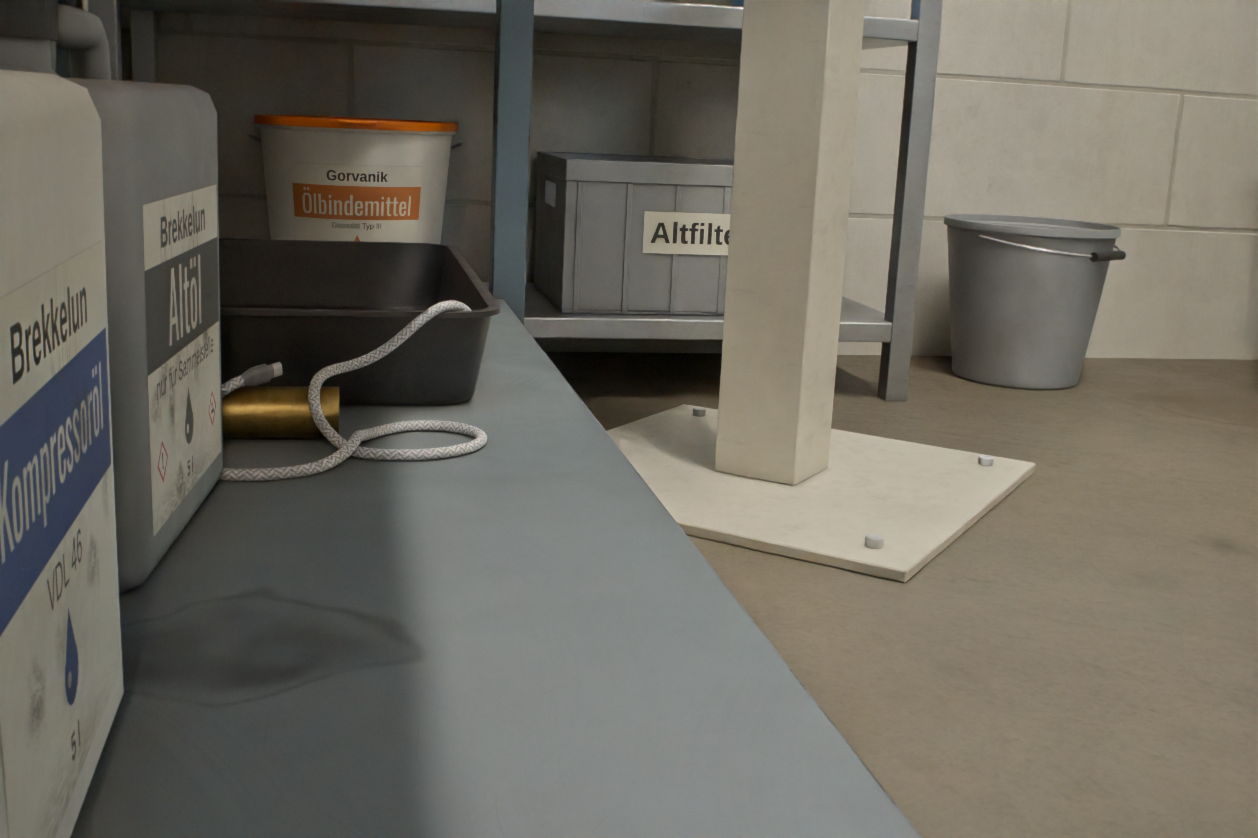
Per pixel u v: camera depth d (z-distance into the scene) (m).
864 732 0.909
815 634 1.080
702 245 1.931
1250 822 0.808
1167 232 2.476
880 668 1.018
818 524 1.335
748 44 1.408
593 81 2.193
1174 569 1.285
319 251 1.401
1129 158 2.426
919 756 0.878
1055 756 0.885
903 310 1.979
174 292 0.627
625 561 0.674
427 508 0.745
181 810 0.417
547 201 2.168
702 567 0.670
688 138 2.248
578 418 0.981
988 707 0.957
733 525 1.318
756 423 1.479
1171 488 1.586
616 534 0.716
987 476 1.552
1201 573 1.277
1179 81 2.412
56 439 0.358
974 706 0.958
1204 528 1.427
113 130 0.541
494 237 1.555
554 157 1.966
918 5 1.885
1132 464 1.694
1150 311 2.506
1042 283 2.091
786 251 1.426
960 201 2.376
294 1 1.708
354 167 1.821
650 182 1.895
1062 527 1.407
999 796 0.829
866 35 1.875
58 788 0.357
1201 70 2.416
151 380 0.588
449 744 0.471
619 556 0.681
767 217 1.431
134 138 0.551
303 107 2.108
